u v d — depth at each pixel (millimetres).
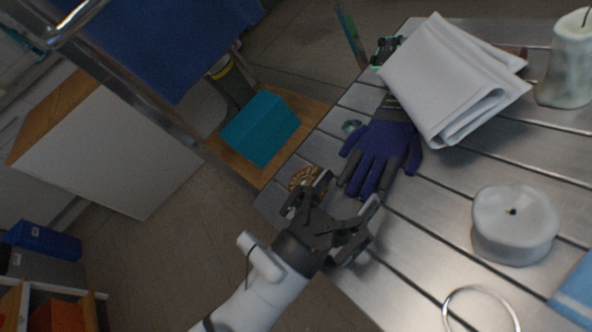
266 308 354
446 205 378
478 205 293
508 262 304
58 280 1778
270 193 548
